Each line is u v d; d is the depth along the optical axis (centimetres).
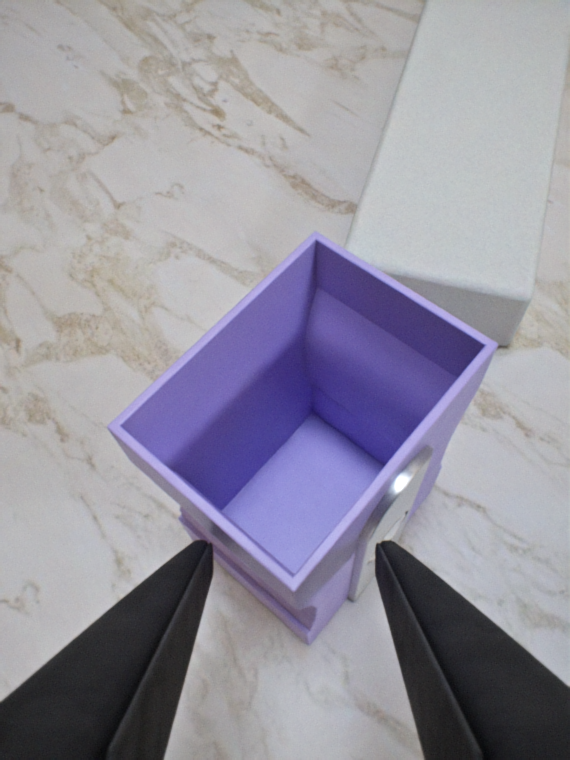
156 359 29.6
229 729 22.3
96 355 29.9
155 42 41.1
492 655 9.8
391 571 14.2
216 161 35.7
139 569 25.1
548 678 9.1
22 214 34.5
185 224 33.5
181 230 33.4
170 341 30.1
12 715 8.1
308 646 23.4
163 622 11.5
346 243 27.4
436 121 30.5
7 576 25.2
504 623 23.5
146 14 42.6
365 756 21.7
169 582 13.3
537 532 25.0
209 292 31.3
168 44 40.9
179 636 11.8
